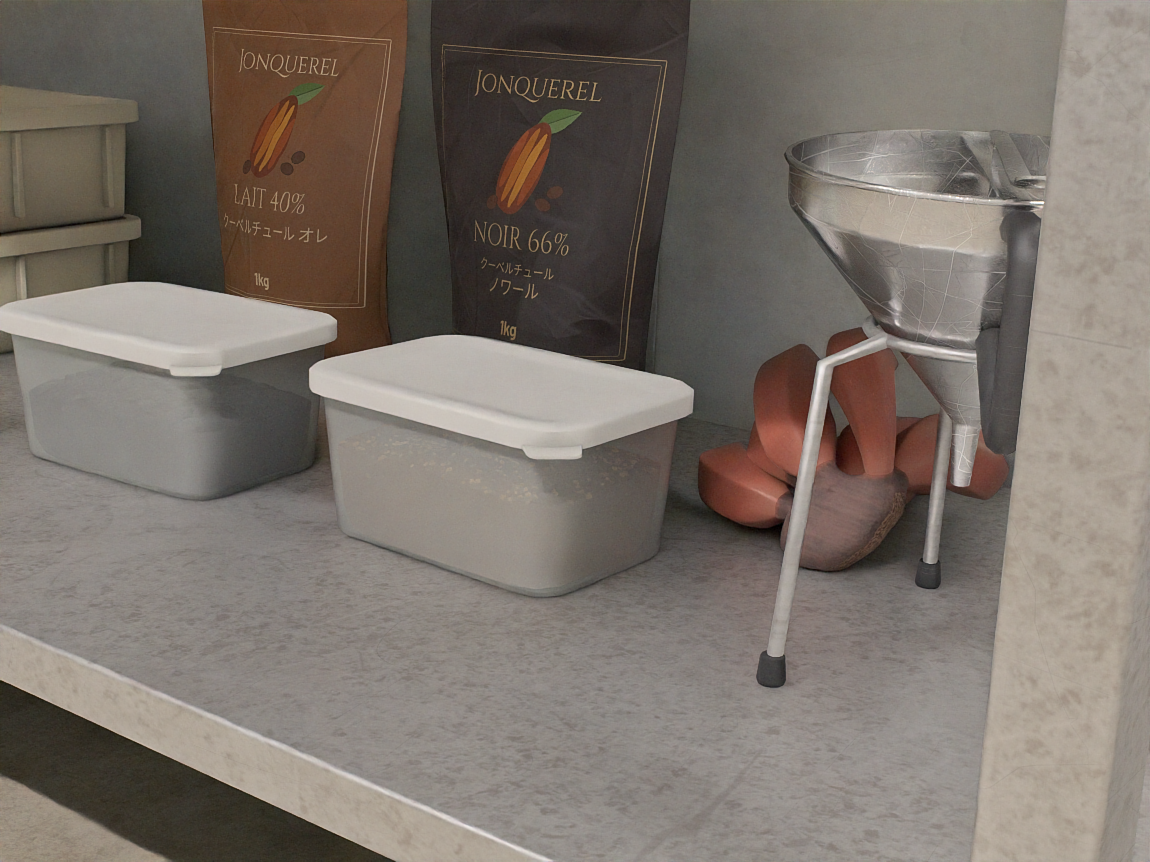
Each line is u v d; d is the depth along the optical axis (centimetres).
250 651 76.7
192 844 98.5
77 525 92.5
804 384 91.2
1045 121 103.6
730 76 116.5
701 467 96.9
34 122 126.8
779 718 71.8
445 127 115.2
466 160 113.3
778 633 74.4
